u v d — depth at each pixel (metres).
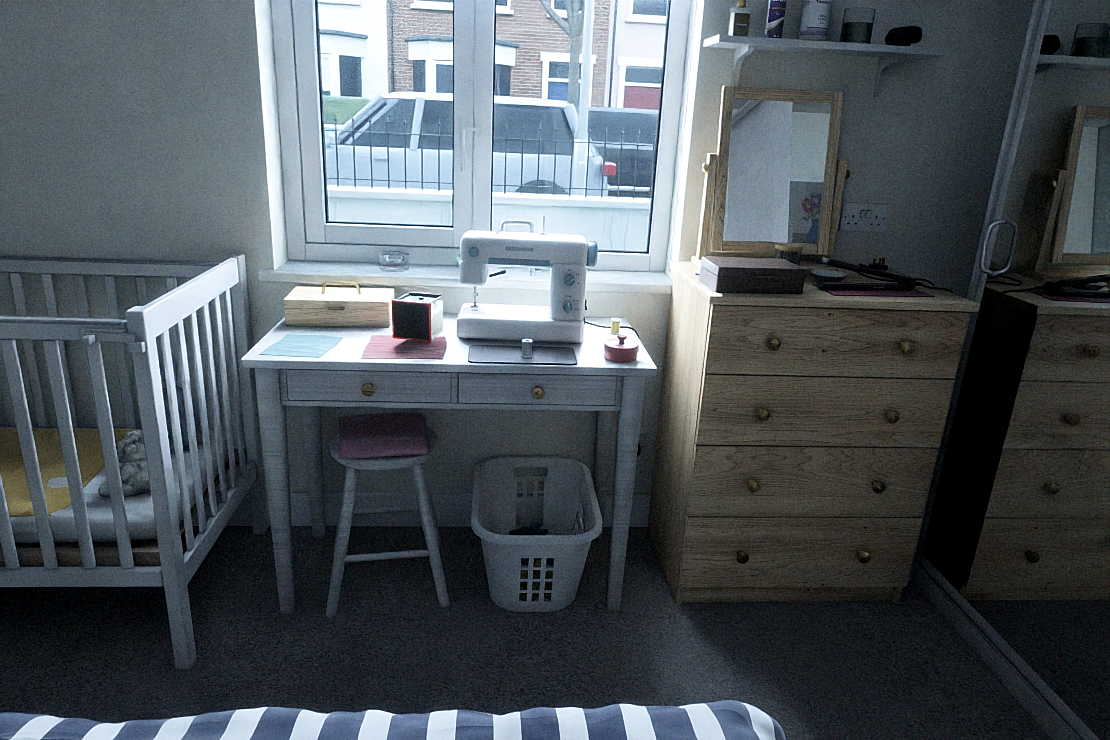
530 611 2.095
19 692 1.730
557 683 1.840
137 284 2.135
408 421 2.108
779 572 2.127
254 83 2.035
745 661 1.947
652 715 0.928
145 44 1.985
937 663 1.976
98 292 2.183
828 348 1.916
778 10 1.983
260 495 2.358
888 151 2.224
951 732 1.751
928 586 2.243
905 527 2.110
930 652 2.016
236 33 1.992
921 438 2.021
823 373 1.937
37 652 1.855
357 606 2.084
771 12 1.991
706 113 2.150
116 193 2.099
